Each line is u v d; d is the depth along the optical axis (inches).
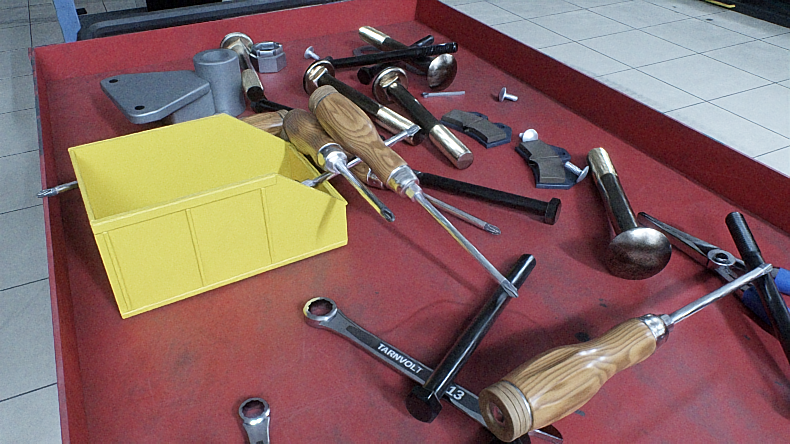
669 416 13.48
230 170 20.07
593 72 112.85
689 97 103.57
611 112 24.07
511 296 15.55
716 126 94.91
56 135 24.66
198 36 31.08
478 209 20.05
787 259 17.79
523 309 16.25
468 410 13.43
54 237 16.98
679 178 21.43
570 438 13.07
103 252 14.94
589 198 20.49
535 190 20.93
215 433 13.28
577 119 25.22
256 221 16.63
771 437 13.02
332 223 17.92
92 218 14.63
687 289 16.80
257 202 16.35
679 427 13.25
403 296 16.72
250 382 14.39
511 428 11.39
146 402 13.97
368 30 30.67
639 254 16.45
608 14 140.17
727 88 106.33
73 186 18.44
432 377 13.53
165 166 18.94
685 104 101.39
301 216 17.26
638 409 13.64
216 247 16.42
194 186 19.73
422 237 18.86
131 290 15.81
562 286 16.97
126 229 14.94
